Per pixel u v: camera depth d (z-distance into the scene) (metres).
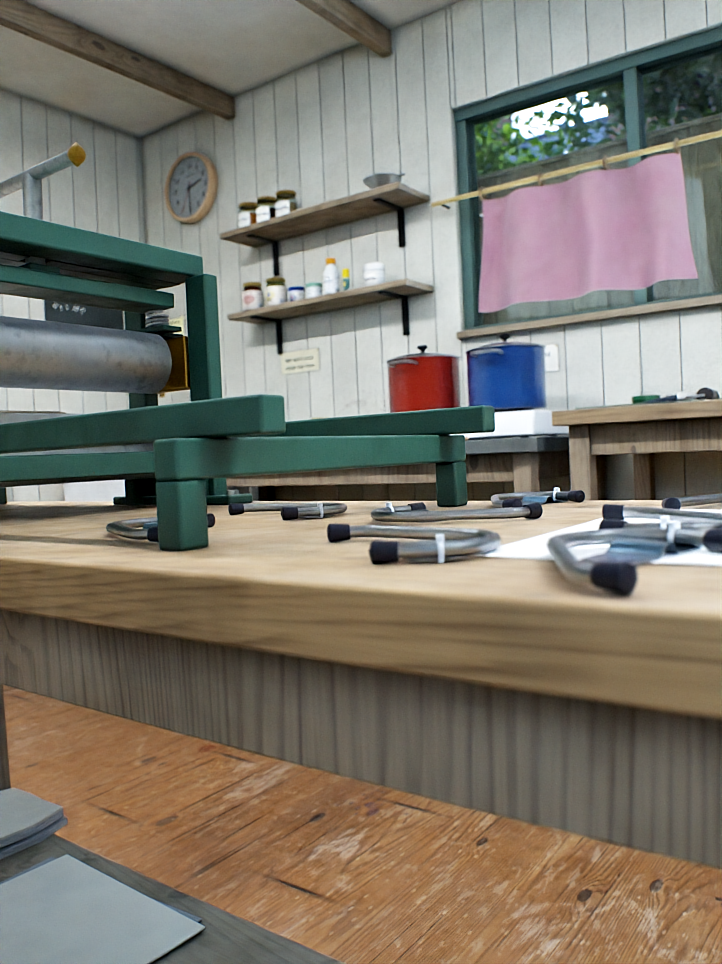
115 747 2.235
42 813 1.255
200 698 0.463
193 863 1.563
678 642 0.259
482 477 2.044
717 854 0.294
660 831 0.307
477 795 0.355
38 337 0.864
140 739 2.294
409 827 1.680
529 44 2.492
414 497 2.854
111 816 1.789
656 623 0.263
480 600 0.302
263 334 3.249
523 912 1.342
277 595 0.365
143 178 3.642
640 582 0.312
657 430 1.774
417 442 0.720
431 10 2.680
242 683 0.441
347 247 2.967
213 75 3.077
